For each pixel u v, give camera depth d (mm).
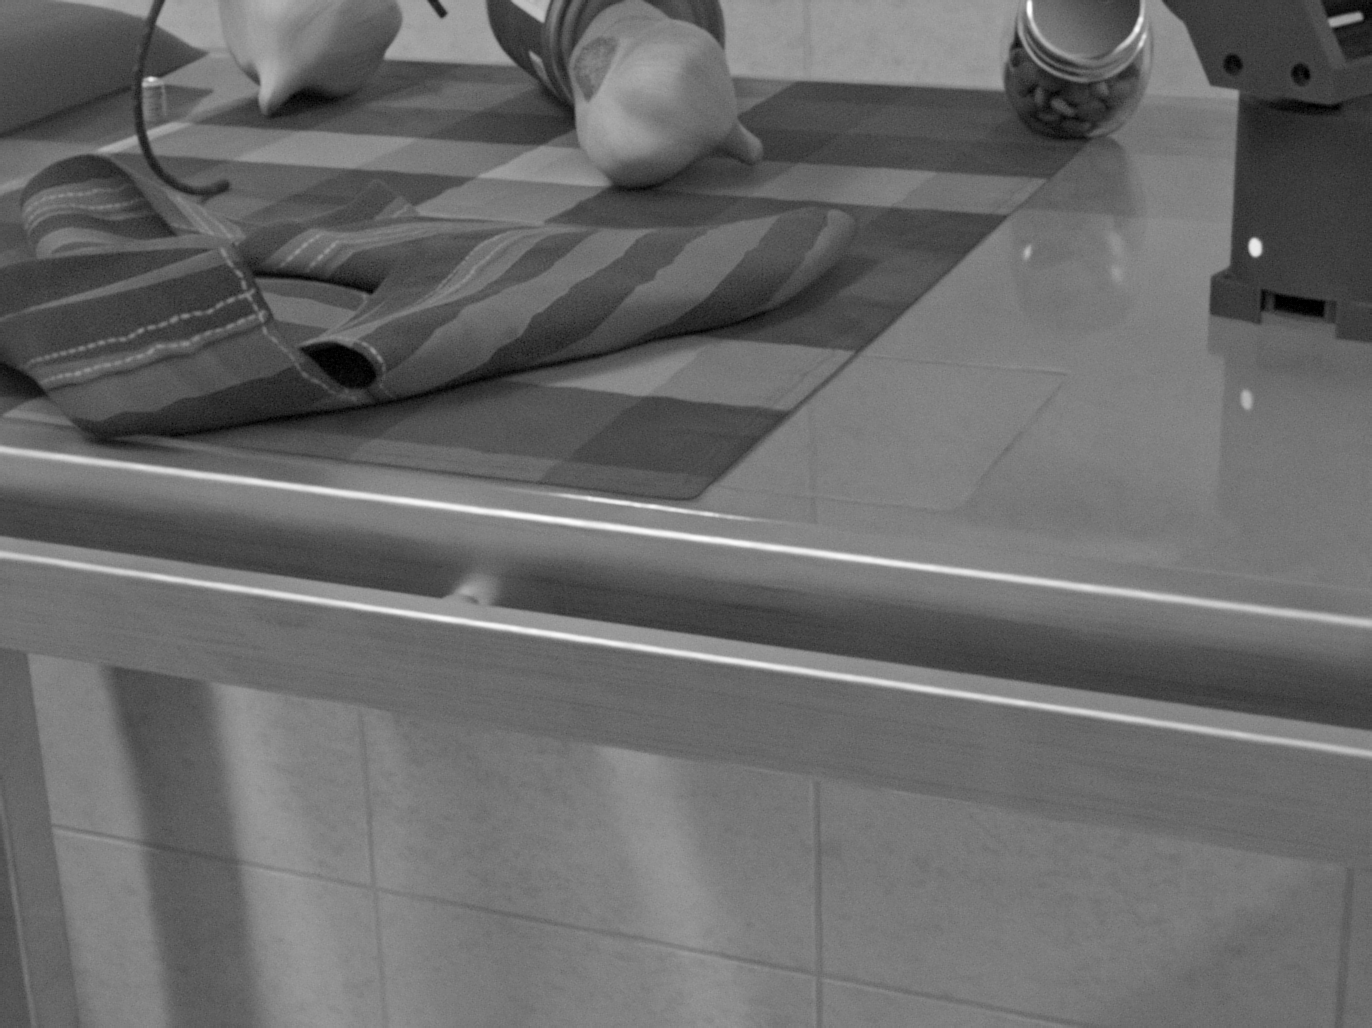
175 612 548
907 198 780
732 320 648
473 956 1294
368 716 1266
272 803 1312
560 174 825
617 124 780
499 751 1241
